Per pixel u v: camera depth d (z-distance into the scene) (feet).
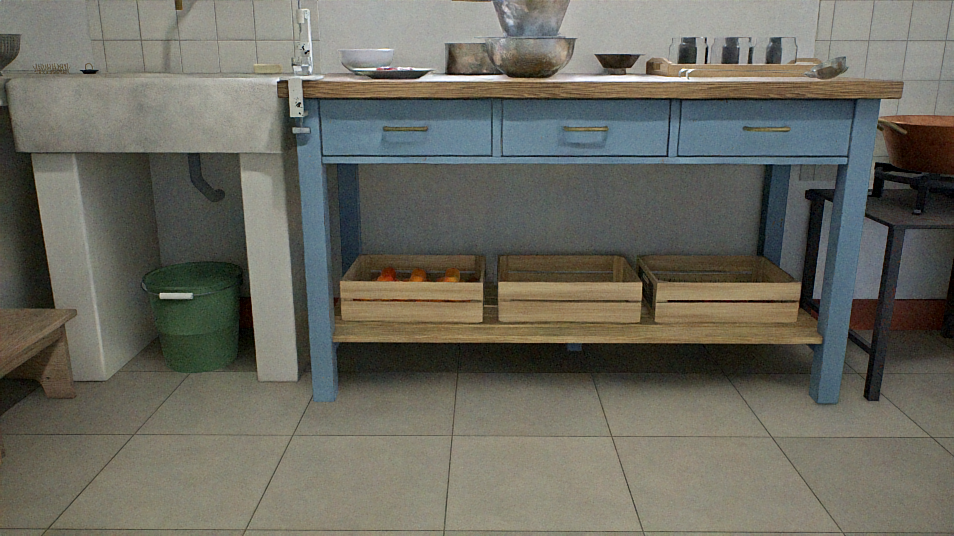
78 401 6.987
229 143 6.605
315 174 6.404
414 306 7.131
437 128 6.310
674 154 6.356
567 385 7.330
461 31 7.963
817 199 8.124
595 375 7.557
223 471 5.825
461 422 6.598
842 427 6.515
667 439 6.311
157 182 8.417
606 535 5.059
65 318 6.757
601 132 6.310
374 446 6.196
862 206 6.449
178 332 7.424
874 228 8.507
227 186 8.424
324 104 6.262
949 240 8.539
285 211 6.931
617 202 8.446
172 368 7.638
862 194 6.421
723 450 6.138
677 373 7.605
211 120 6.553
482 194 8.431
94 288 7.163
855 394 7.143
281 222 6.954
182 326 7.396
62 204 6.922
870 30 7.907
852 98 6.085
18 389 7.234
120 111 6.537
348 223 8.228
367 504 5.403
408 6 7.899
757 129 6.176
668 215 8.482
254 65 7.896
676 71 6.971
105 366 7.376
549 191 8.417
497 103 6.251
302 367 7.544
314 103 6.245
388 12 7.916
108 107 6.528
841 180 6.474
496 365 7.795
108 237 7.425
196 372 7.600
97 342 7.286
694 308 7.120
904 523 5.190
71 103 6.521
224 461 5.967
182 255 8.643
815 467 5.888
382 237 8.571
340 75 7.298
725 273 8.661
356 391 7.197
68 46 8.029
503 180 8.387
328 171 8.372
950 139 6.710
